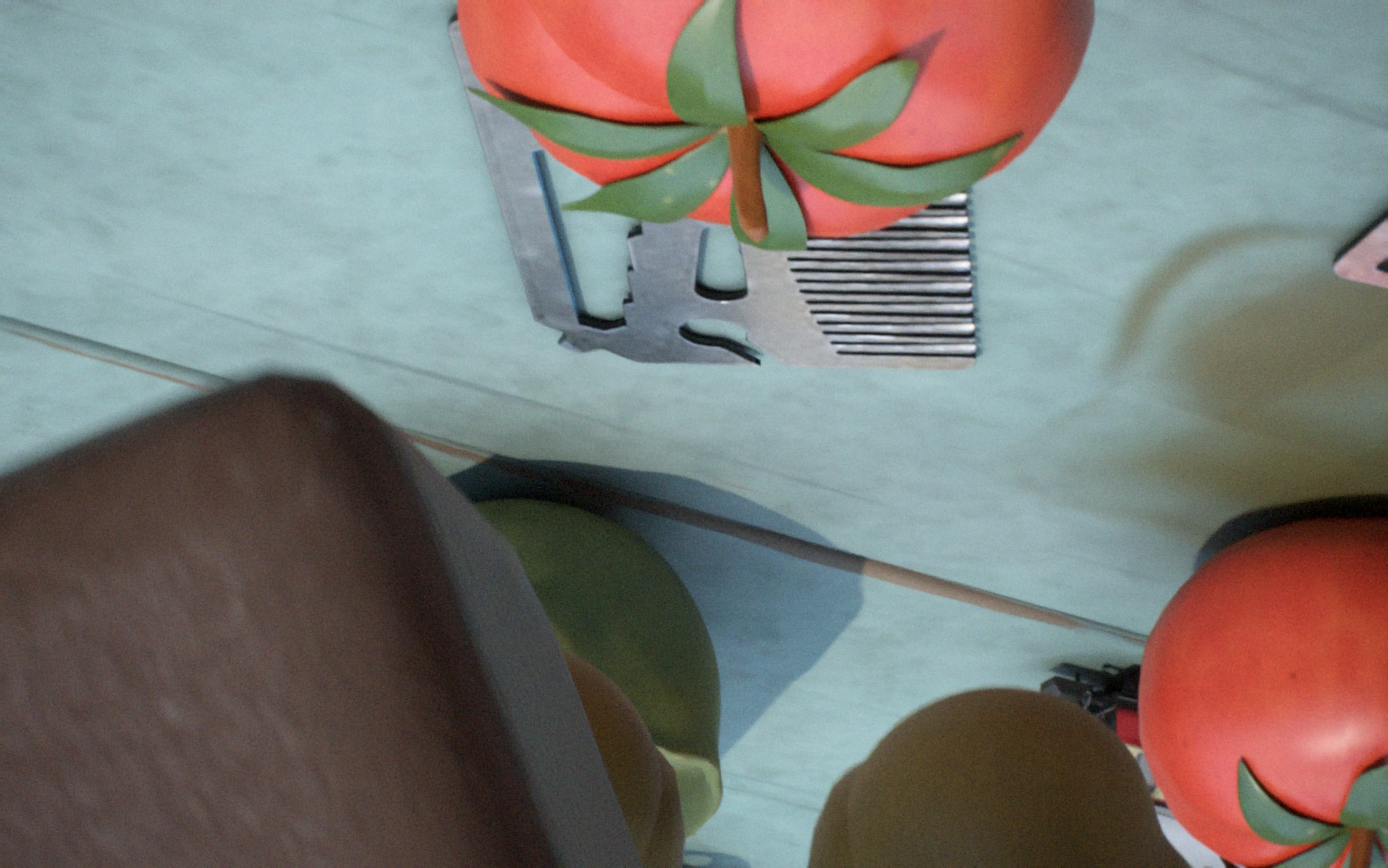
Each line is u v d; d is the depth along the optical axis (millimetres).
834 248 459
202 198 463
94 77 437
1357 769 497
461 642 82
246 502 82
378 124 442
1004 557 546
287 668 81
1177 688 510
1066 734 223
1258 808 504
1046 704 225
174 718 81
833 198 359
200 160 454
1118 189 443
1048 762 222
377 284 481
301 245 472
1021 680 590
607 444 520
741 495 533
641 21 336
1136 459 510
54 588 82
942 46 338
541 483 535
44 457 84
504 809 81
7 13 425
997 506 530
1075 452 511
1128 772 225
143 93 440
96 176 459
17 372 513
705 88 338
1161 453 508
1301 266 458
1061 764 222
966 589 563
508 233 461
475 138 444
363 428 83
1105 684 589
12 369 512
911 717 227
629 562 515
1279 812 503
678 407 508
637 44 338
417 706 81
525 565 508
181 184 460
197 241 473
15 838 81
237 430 82
